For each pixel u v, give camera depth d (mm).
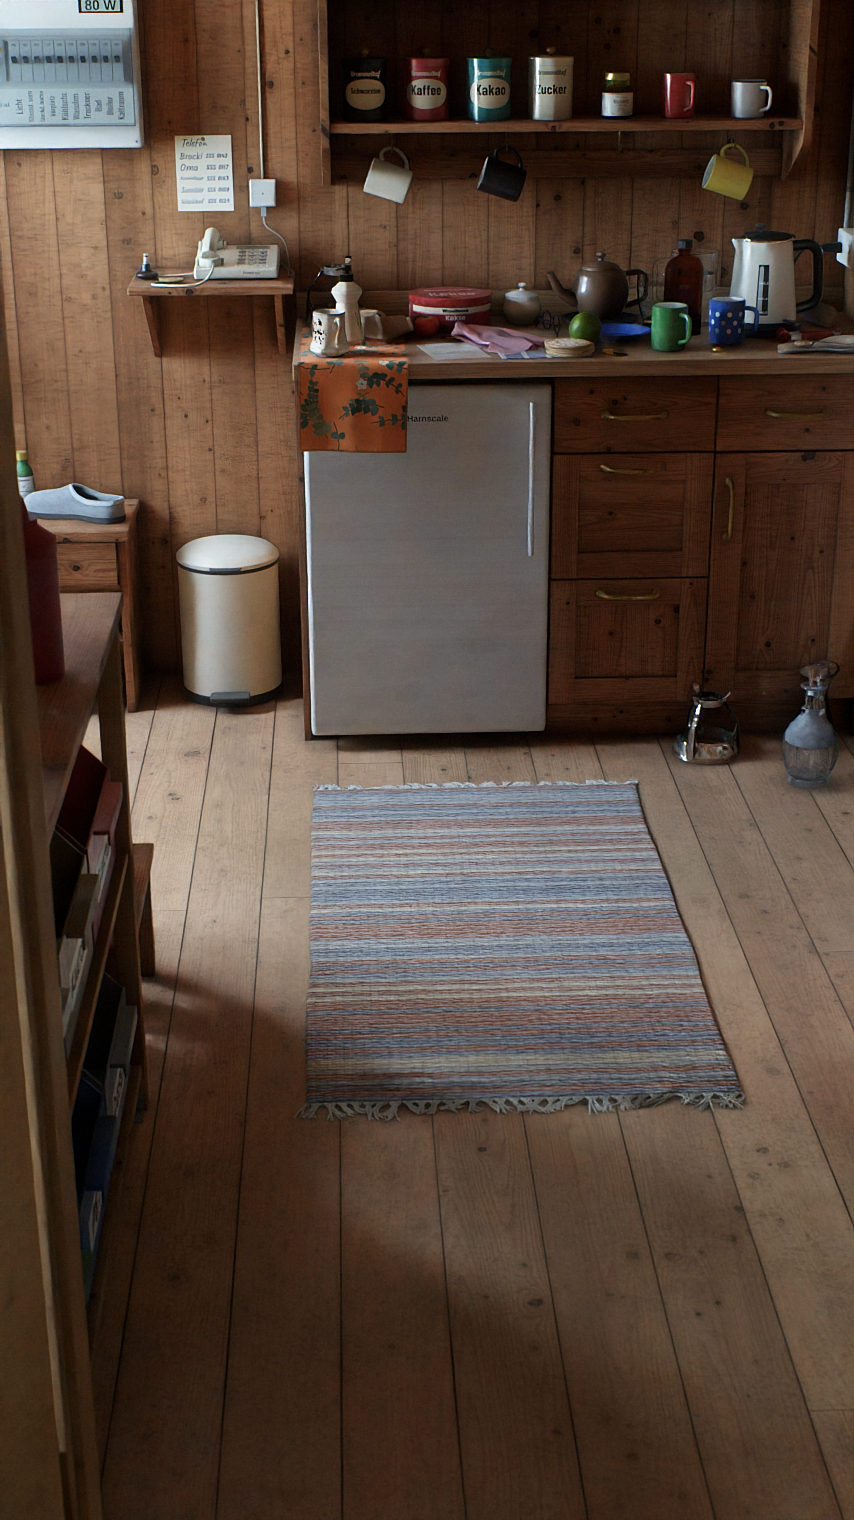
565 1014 3542
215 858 4161
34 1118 1974
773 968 3710
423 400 4400
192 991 3638
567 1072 3362
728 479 4505
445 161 4748
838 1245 2926
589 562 4568
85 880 2663
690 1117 3244
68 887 2752
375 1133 3205
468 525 4508
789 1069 3380
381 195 4635
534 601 4581
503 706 4672
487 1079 3343
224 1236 2953
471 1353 2707
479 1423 2580
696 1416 2591
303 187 4770
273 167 4750
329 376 4352
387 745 4736
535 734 4797
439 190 4786
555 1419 2586
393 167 4614
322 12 4422
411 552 4526
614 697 4692
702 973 3693
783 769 4589
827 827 4291
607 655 4661
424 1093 3303
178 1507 2445
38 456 4983
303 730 4826
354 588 4552
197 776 4567
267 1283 2850
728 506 4532
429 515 4496
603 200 4810
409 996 3605
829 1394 2628
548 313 4887
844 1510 2435
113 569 4788
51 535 2572
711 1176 3090
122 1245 2934
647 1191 3054
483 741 4758
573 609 4608
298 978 3682
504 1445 2542
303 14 4628
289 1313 2788
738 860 4142
